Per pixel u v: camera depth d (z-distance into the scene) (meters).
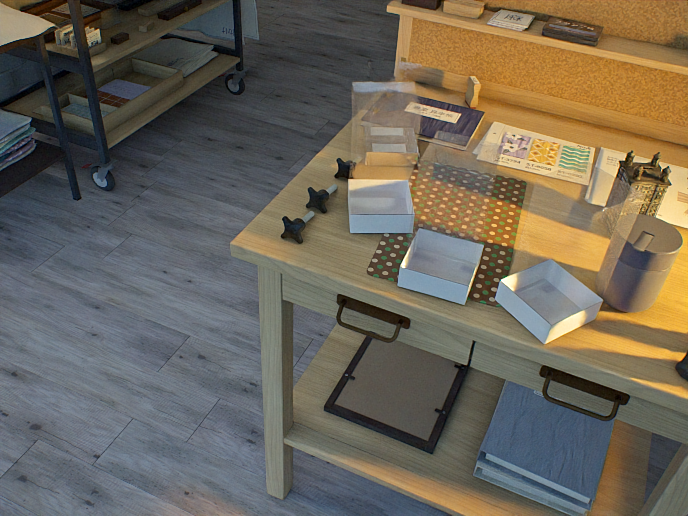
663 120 1.367
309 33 3.696
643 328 0.951
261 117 2.920
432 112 1.401
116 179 2.490
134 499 1.505
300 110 2.989
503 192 1.202
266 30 3.697
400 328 1.025
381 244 1.067
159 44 2.916
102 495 1.508
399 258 1.042
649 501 1.072
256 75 3.245
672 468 1.000
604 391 0.943
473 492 1.295
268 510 1.502
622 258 0.922
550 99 1.440
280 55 3.444
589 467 1.267
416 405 1.433
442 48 1.477
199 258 2.164
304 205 1.142
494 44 1.424
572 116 1.440
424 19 1.363
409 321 1.025
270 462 1.444
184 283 2.068
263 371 1.264
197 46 2.921
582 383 0.951
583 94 1.405
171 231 2.266
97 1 2.539
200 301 2.010
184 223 2.304
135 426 1.655
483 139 1.348
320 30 3.739
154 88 2.537
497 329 0.935
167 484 1.538
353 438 1.377
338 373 1.509
